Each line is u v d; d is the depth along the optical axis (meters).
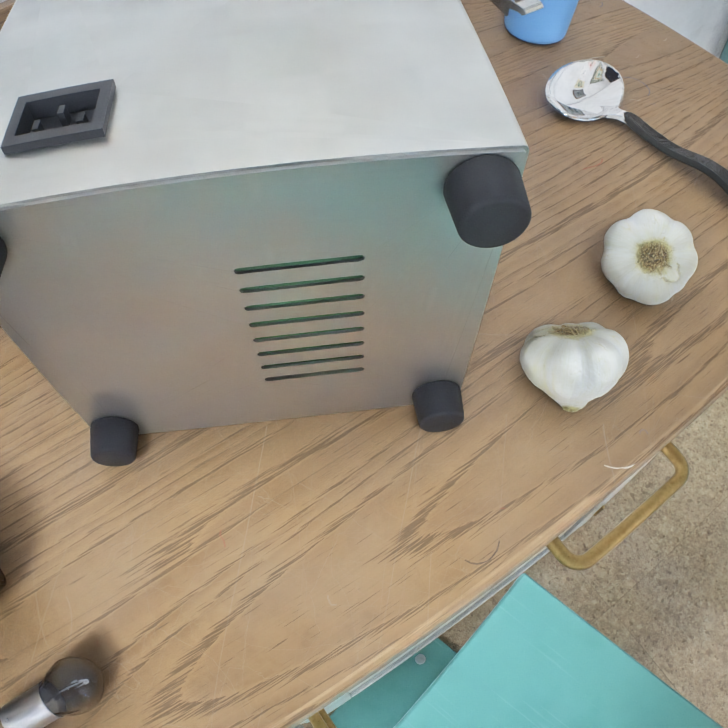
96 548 0.252
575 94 0.402
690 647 1.024
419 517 0.258
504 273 0.325
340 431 0.279
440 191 0.166
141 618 0.238
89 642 0.232
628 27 0.464
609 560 1.117
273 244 0.177
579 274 0.324
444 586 0.243
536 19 0.419
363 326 0.222
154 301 0.194
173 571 0.248
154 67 0.176
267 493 0.265
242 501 0.263
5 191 0.151
